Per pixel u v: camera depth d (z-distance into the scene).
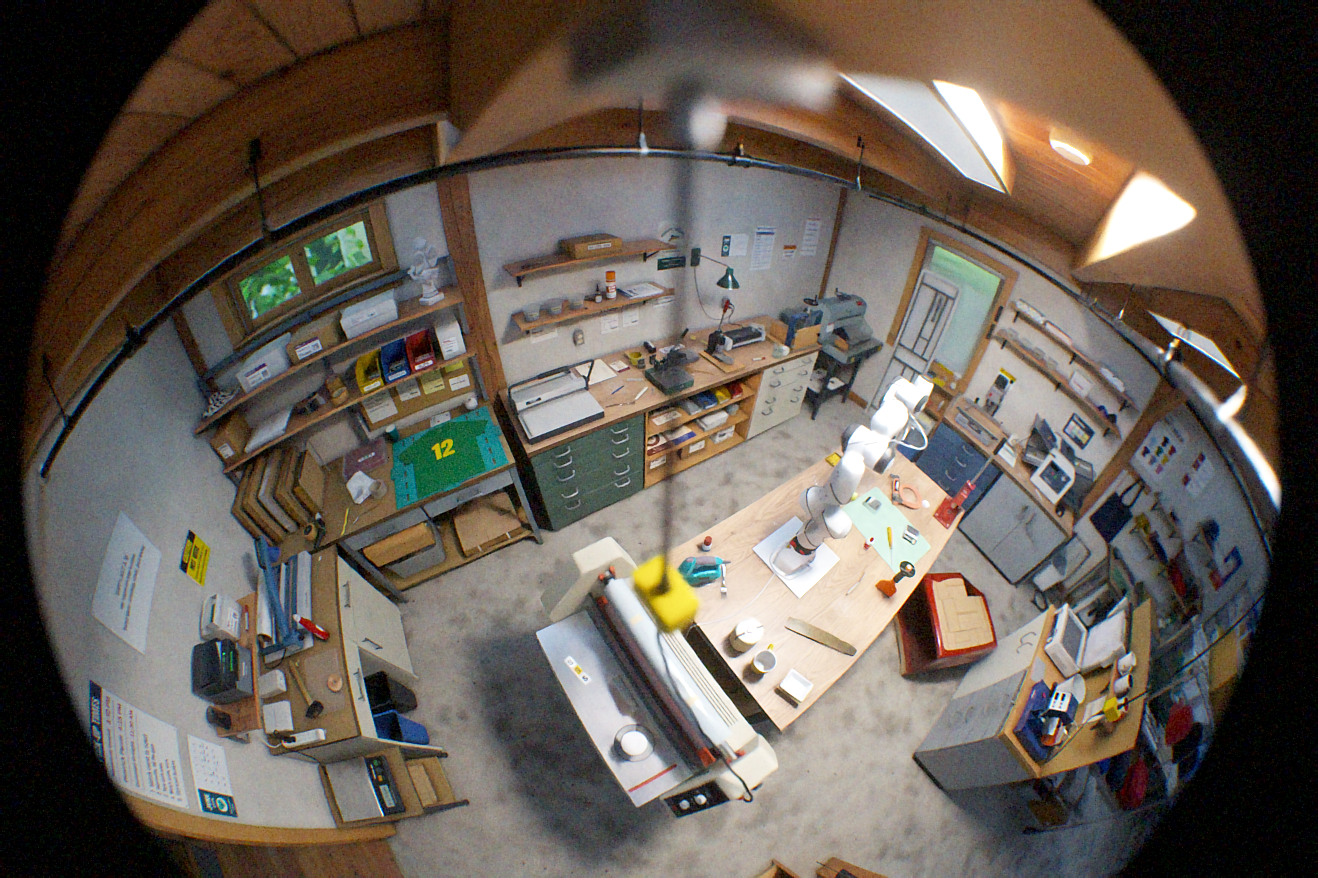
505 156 0.570
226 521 1.042
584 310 2.146
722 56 0.083
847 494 1.166
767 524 1.702
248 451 1.195
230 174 0.216
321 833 0.495
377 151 0.996
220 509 1.012
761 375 2.803
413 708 1.586
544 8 0.096
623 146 0.683
